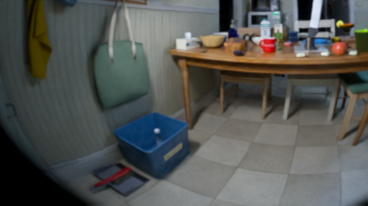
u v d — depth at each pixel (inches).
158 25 45.22
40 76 14.28
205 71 65.30
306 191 13.92
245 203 13.31
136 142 27.98
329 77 45.44
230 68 41.01
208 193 16.59
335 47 32.07
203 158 29.52
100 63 26.00
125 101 28.87
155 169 19.69
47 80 16.66
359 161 17.49
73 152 13.90
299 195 13.22
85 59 25.15
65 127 15.82
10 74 10.07
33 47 14.69
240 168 25.54
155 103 39.63
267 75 54.87
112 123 26.07
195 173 23.28
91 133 20.33
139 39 38.75
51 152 9.40
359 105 45.52
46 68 16.91
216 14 77.14
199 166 26.10
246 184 19.53
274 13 103.29
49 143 10.46
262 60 35.67
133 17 37.75
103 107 24.03
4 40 10.65
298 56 34.36
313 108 52.96
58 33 20.89
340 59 29.34
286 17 115.78
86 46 25.91
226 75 56.75
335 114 44.59
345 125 30.12
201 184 19.48
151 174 19.72
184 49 46.82
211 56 40.31
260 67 38.27
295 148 31.15
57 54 19.95
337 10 154.40
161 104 41.55
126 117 30.06
